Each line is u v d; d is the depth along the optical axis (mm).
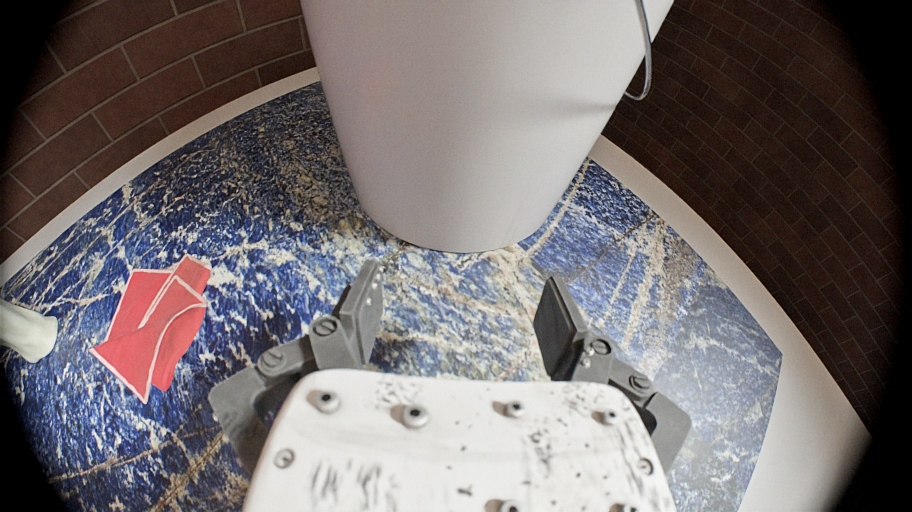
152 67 277
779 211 718
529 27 88
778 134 611
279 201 264
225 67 377
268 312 203
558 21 85
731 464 146
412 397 67
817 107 443
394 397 66
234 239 236
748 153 752
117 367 138
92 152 272
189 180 276
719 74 701
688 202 1101
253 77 432
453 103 123
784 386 183
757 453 147
